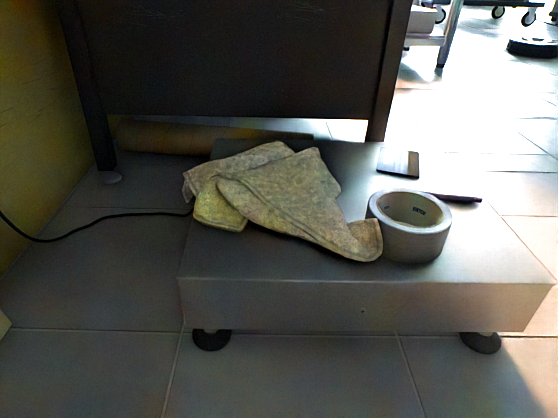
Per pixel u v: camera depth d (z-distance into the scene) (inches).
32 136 26.79
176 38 27.50
